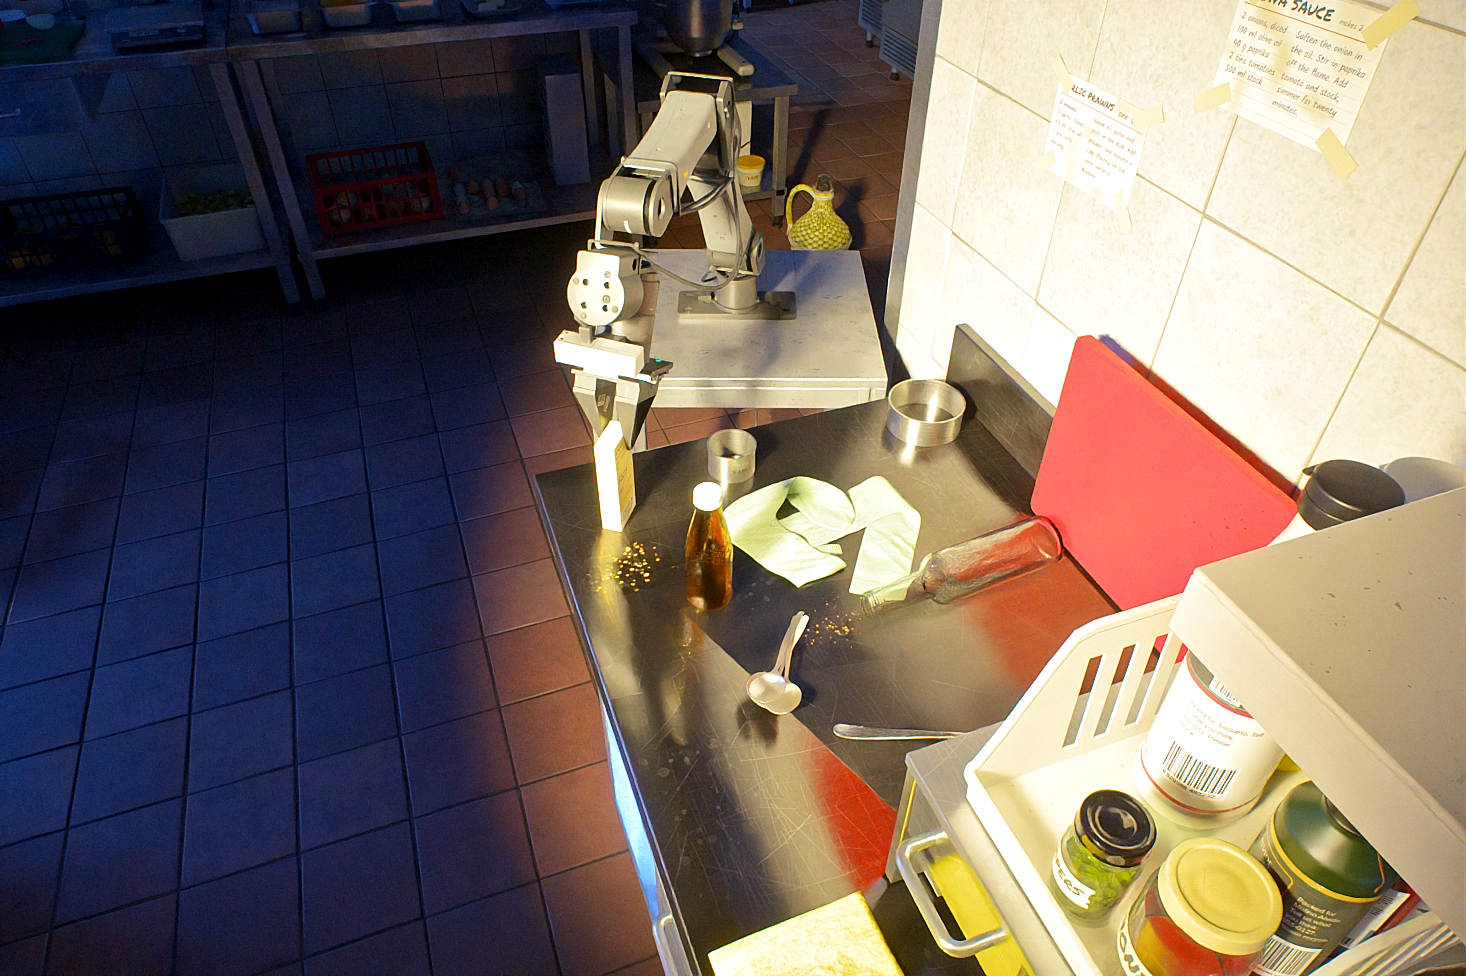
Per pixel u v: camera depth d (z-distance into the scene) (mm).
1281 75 799
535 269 3557
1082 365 1033
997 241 1233
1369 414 793
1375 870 485
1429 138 700
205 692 2097
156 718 2045
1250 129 840
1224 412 939
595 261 946
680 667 1003
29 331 3196
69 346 3132
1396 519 386
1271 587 357
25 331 3196
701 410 2903
